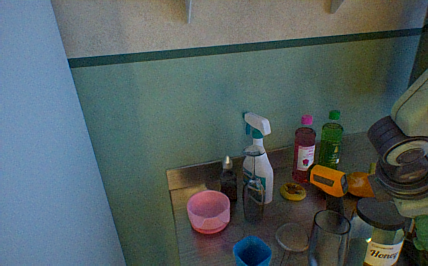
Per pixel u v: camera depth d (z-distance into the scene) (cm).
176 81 72.3
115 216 83.6
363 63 86.5
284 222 67.0
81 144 60.7
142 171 80.0
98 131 71.8
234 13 69.5
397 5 81.6
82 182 57.1
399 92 95.5
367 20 80.8
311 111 88.3
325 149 81.1
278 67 78.9
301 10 74.1
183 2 65.3
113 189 79.8
